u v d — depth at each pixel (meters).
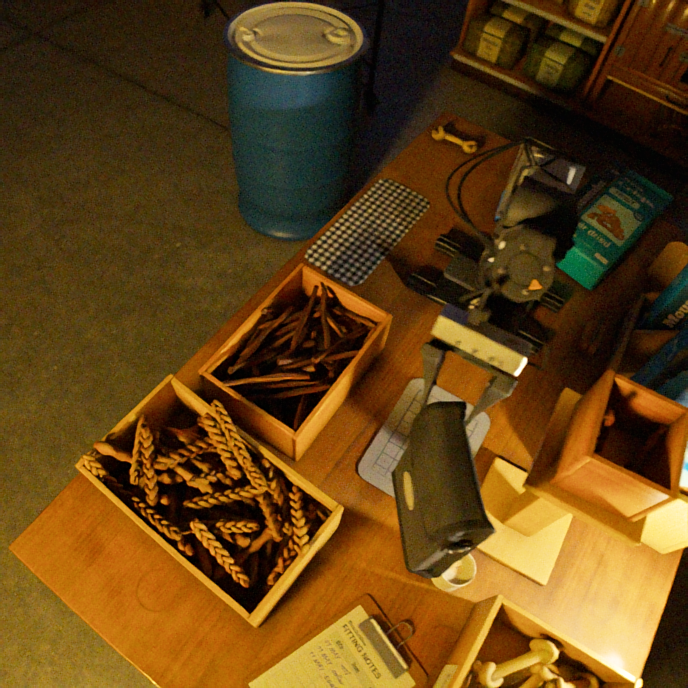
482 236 0.586
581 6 2.419
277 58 1.605
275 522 0.800
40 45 2.844
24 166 2.323
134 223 2.184
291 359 0.975
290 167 1.864
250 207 2.174
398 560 0.905
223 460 0.843
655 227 1.388
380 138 2.576
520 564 0.896
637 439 0.697
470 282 1.173
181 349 1.894
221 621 0.832
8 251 2.065
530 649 0.834
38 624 1.399
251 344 1.008
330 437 1.014
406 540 0.694
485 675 0.748
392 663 0.812
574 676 0.815
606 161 2.643
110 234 2.145
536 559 0.902
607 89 2.797
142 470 0.821
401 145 2.560
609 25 2.487
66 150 2.393
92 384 1.797
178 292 2.020
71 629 1.402
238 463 0.840
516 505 0.903
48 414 1.726
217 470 0.845
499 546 0.910
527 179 0.593
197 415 0.954
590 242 1.205
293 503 0.825
